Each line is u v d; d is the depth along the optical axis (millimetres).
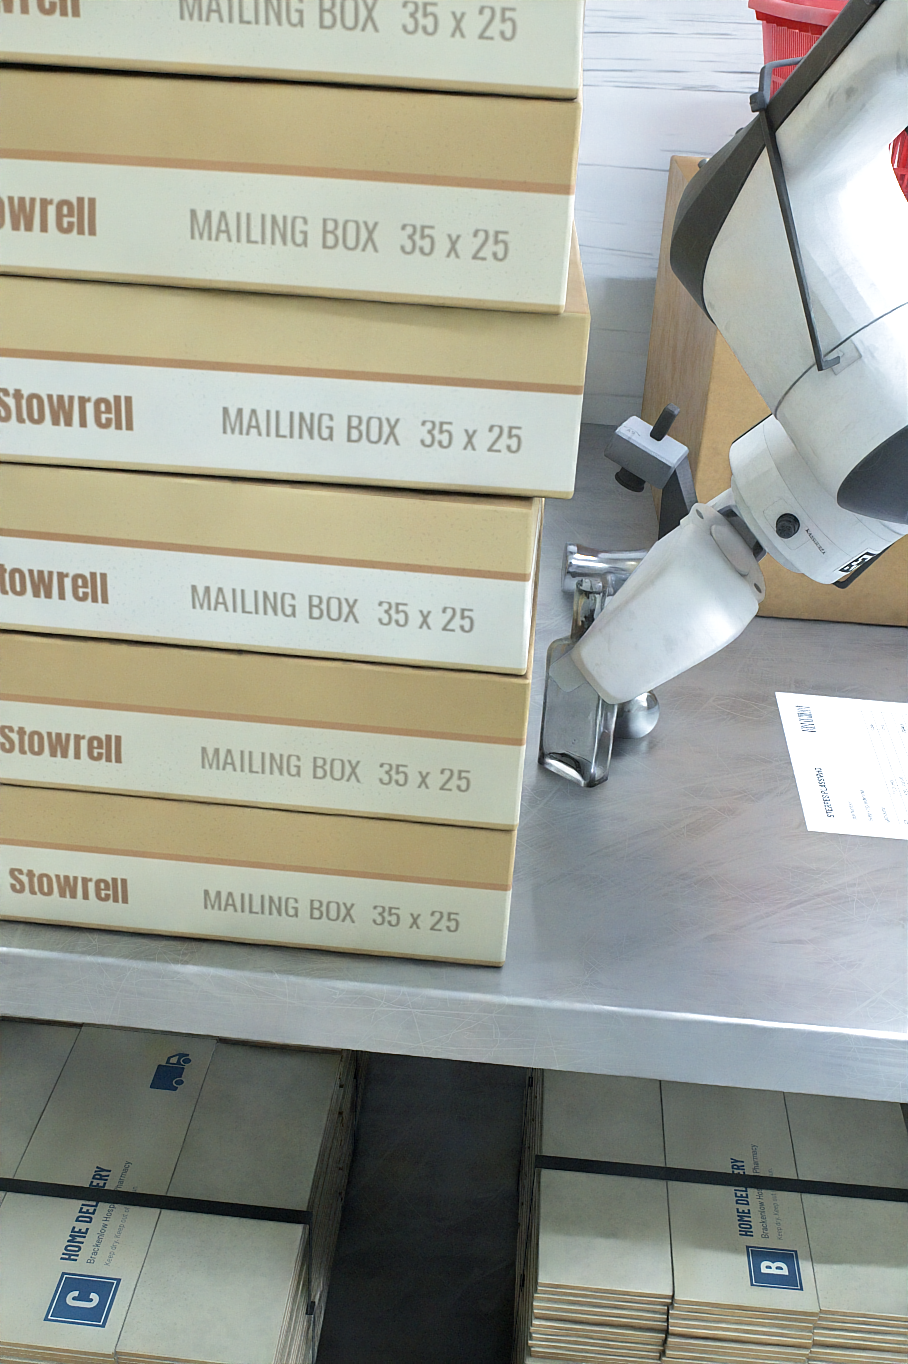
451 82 535
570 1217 983
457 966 712
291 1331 1007
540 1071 1131
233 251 569
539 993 697
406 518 616
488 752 658
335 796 674
